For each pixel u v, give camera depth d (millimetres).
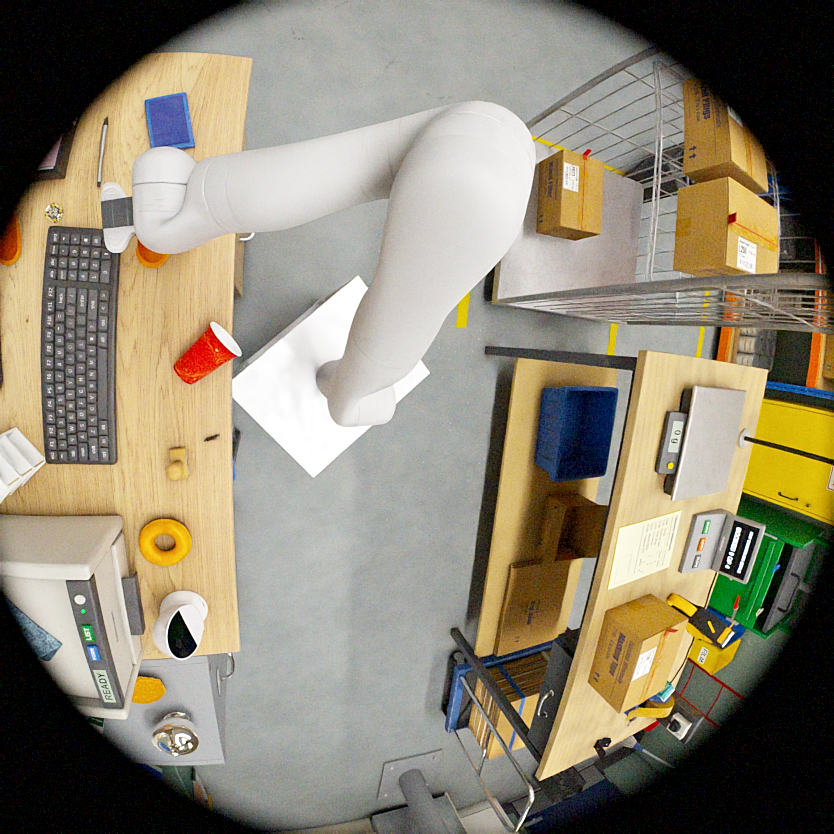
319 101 1328
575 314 1719
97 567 597
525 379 1627
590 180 1441
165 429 733
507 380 1855
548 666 1307
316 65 1293
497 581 1800
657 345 2185
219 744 916
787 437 1963
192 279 699
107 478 709
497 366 1820
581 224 1464
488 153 213
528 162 242
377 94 1392
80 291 615
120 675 637
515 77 1567
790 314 959
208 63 620
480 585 2054
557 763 1265
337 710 1898
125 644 692
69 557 558
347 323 892
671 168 1607
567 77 1653
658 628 1039
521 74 1573
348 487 1675
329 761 1957
